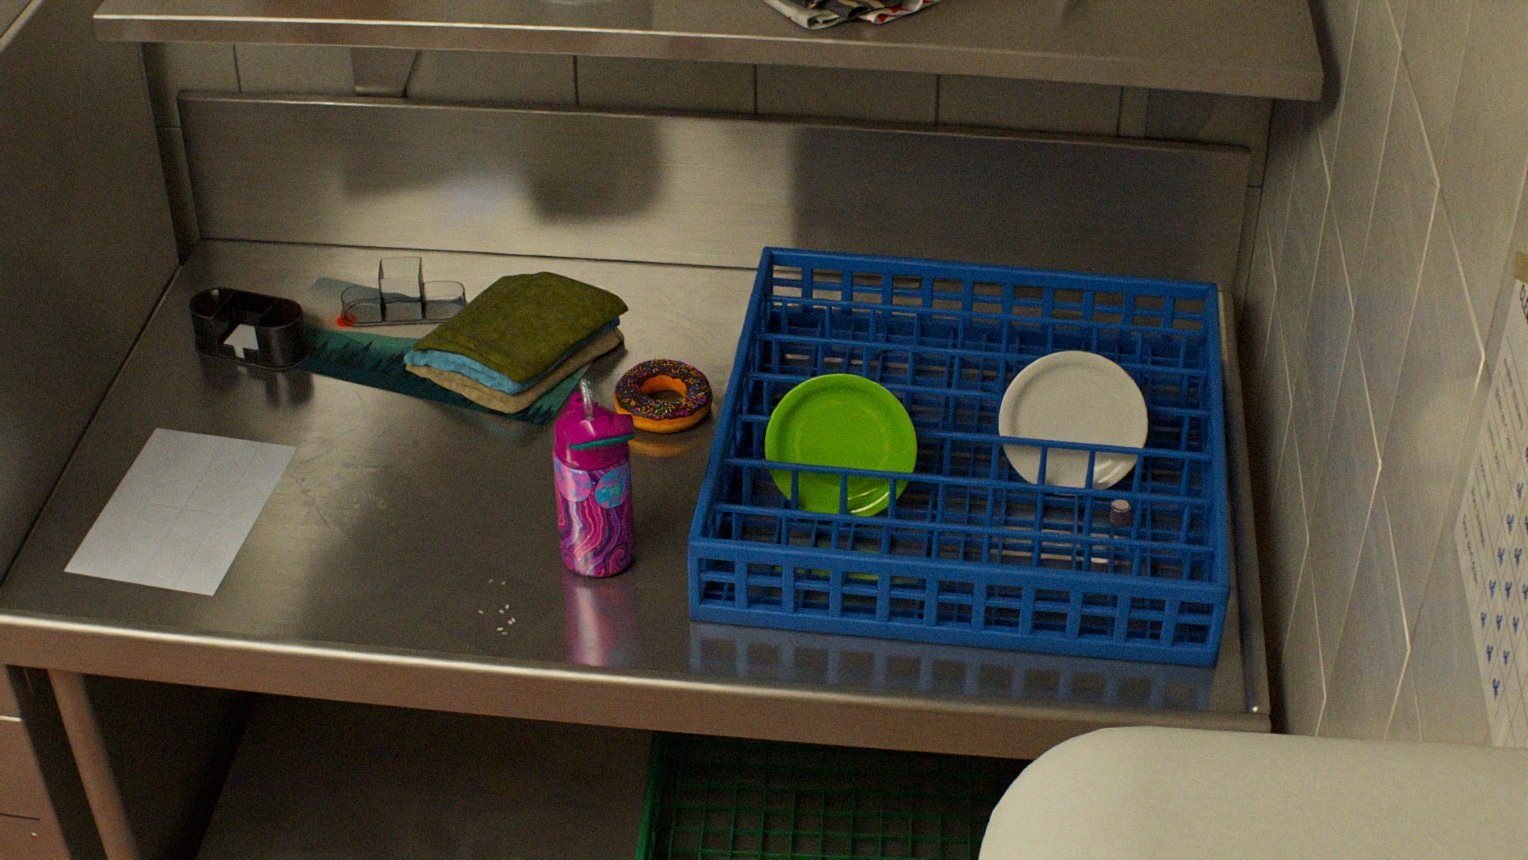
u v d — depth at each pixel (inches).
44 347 84.71
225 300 94.62
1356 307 68.67
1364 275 67.53
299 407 90.88
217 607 81.04
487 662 77.80
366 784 106.96
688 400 89.15
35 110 81.86
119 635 79.04
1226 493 80.19
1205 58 73.50
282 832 104.34
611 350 93.97
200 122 97.16
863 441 83.64
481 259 99.65
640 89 94.76
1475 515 49.52
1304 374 78.86
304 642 78.55
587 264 99.25
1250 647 78.20
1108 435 84.87
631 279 98.26
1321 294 76.03
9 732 84.83
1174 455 82.96
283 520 85.07
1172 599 76.50
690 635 79.92
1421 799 24.90
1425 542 55.82
